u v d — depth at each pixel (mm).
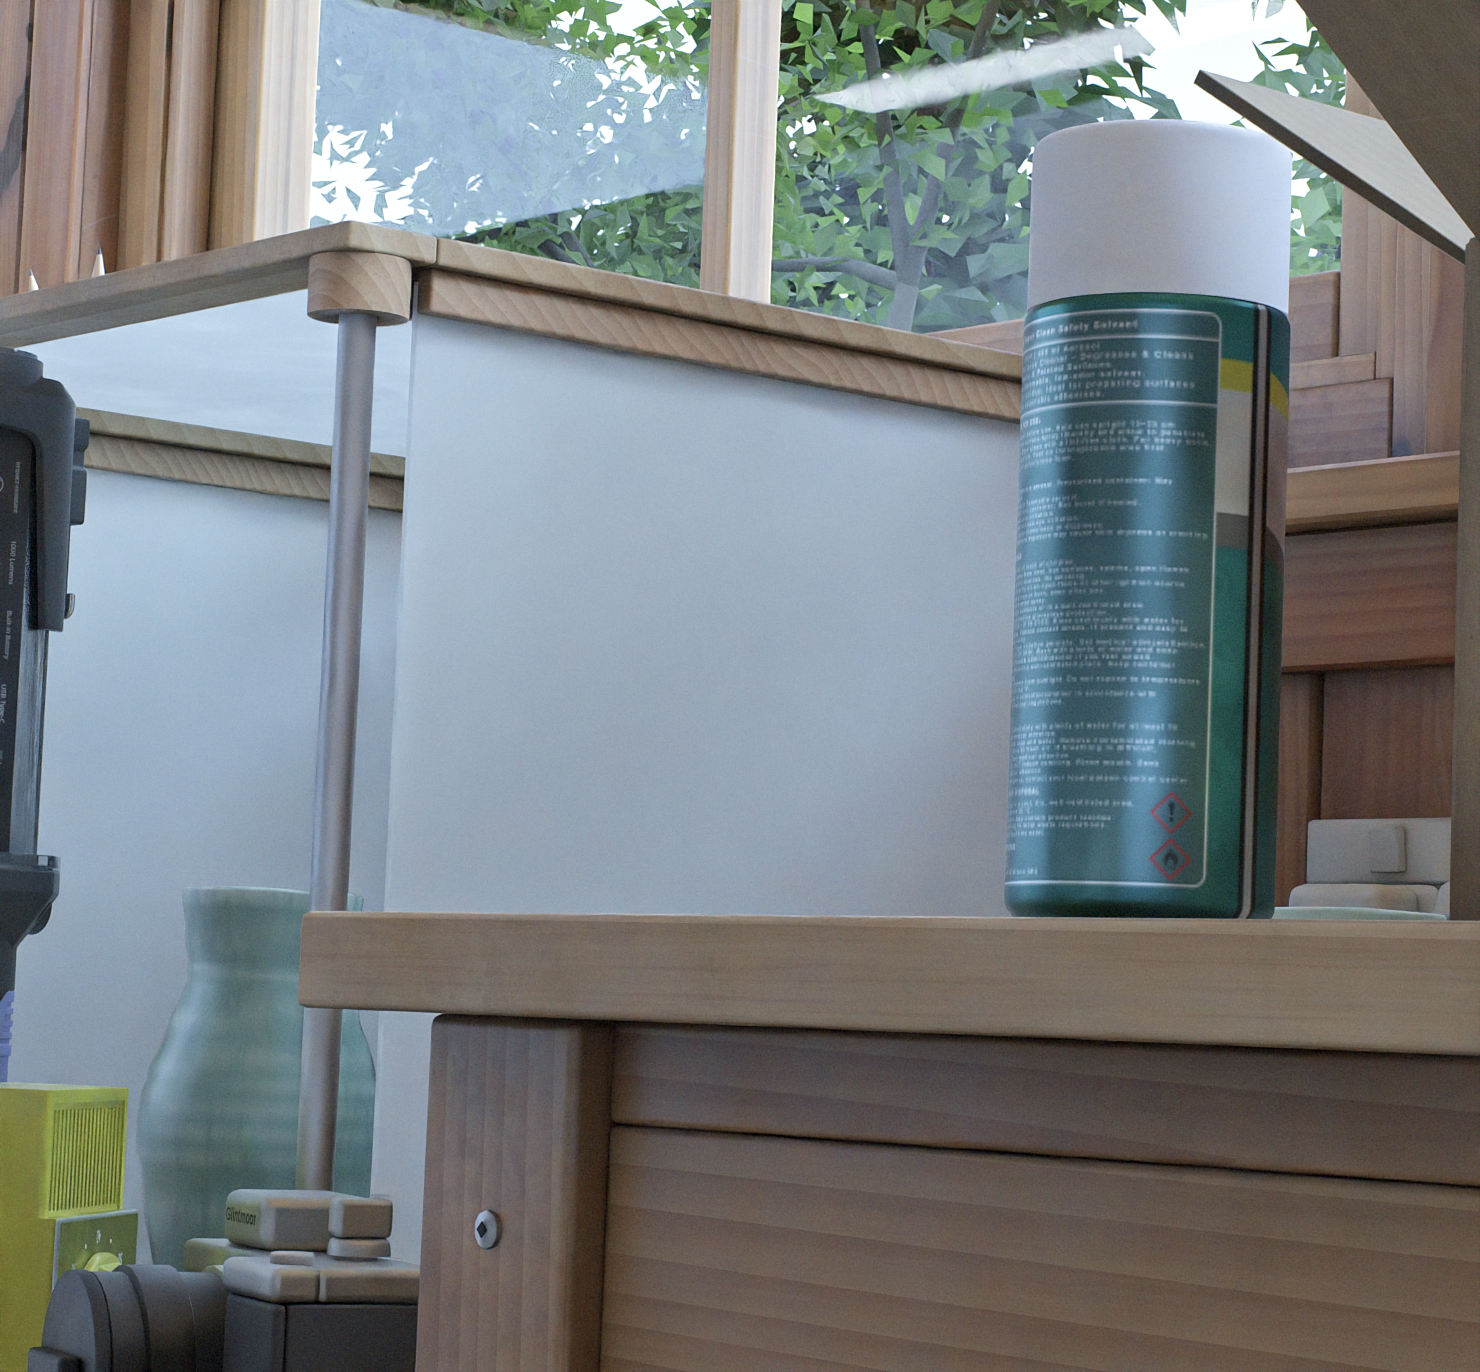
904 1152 782
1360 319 1576
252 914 1404
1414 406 1512
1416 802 1469
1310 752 1512
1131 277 873
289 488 1670
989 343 1739
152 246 2224
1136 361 870
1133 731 862
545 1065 855
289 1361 1035
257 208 2205
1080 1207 744
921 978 724
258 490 1661
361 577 1201
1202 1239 719
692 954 775
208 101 2237
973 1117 768
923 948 725
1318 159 778
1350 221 1585
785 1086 810
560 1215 847
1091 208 879
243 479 1654
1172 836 860
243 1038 1396
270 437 1655
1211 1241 718
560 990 805
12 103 2320
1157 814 860
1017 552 893
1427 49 698
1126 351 871
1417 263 1517
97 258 2006
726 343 1297
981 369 1370
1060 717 870
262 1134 1384
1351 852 1446
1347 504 1468
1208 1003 670
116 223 2254
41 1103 1148
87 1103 1182
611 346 1268
